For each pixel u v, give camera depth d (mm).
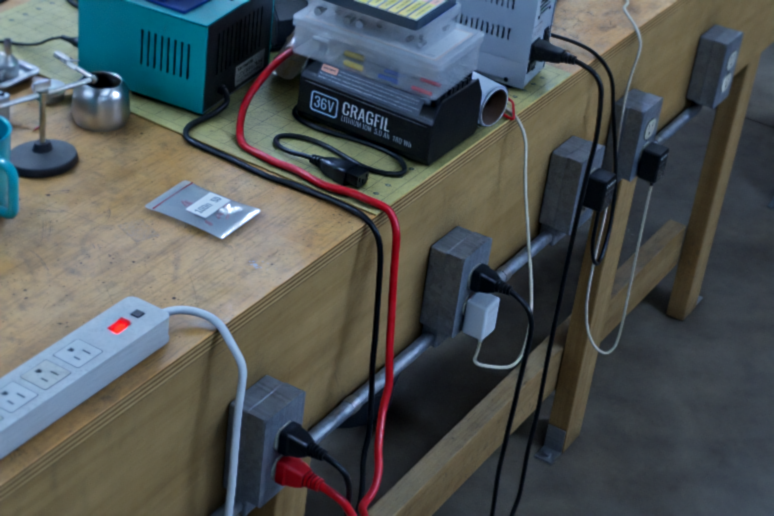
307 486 1661
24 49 2014
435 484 2452
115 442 1473
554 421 2833
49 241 1657
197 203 1727
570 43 2225
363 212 1761
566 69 2152
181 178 1795
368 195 1804
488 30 2047
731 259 3490
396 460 2787
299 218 1751
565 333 2797
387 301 1888
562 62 2042
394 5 1806
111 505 1509
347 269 1762
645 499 2774
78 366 1433
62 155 1780
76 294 1582
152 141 1858
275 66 1907
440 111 1845
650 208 3640
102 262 1635
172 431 1557
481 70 2076
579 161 2161
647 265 3026
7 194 1678
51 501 1416
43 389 1401
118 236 1679
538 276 3343
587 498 2759
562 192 2193
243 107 1891
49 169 1760
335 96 1899
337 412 1847
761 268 3472
